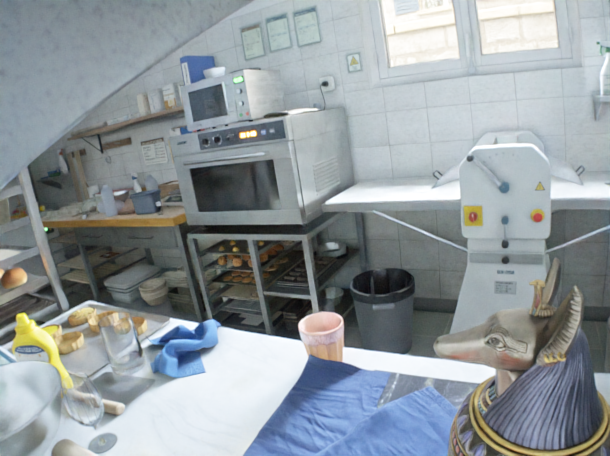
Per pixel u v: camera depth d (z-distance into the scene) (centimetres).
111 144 365.7
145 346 94.6
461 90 215.3
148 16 6.9
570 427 27.3
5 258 117.0
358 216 266.8
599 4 165.6
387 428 57.8
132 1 6.6
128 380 80.5
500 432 30.4
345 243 282.5
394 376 70.3
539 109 198.4
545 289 31.2
